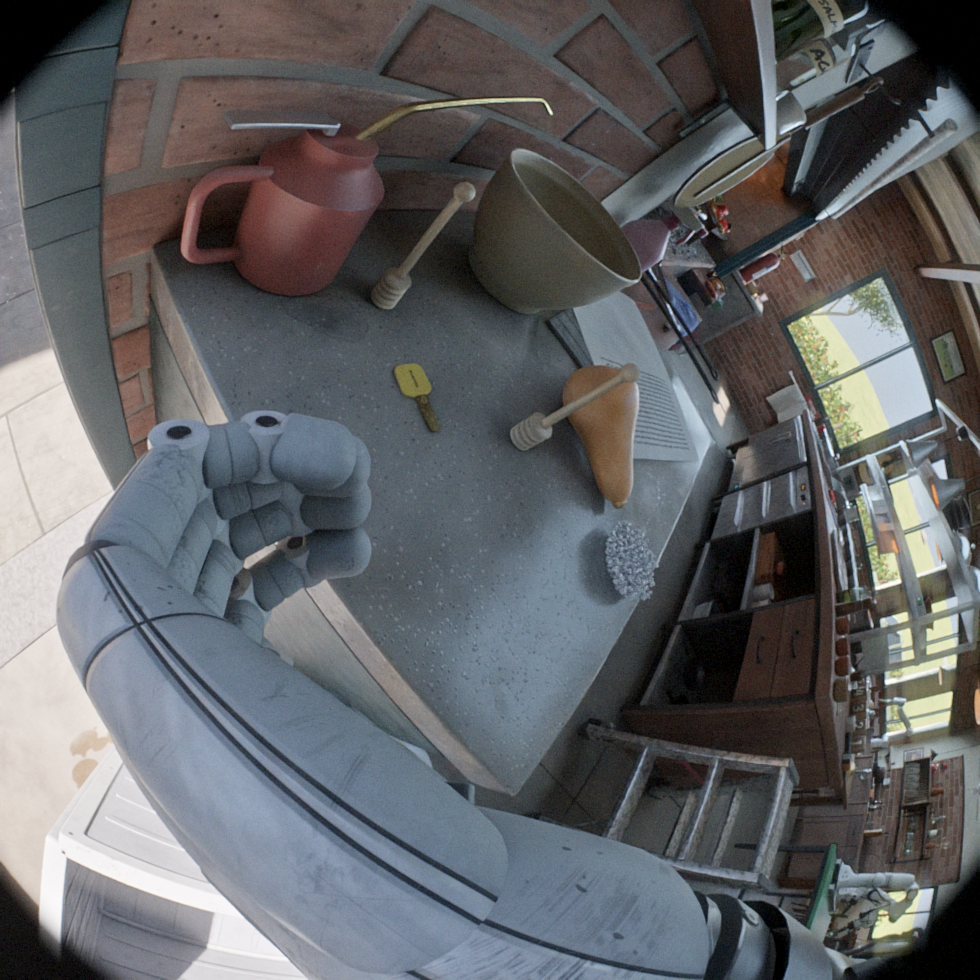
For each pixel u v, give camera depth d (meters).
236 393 0.192
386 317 0.272
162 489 0.067
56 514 0.631
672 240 1.661
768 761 0.934
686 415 0.568
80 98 0.057
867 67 0.223
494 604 0.254
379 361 0.257
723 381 4.389
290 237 0.182
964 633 3.061
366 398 0.243
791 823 2.755
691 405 0.600
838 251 2.824
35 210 0.084
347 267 0.264
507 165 0.258
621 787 1.448
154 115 0.098
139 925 0.289
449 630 0.229
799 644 1.212
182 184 0.153
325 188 0.164
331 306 0.246
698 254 2.141
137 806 0.284
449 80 0.189
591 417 0.322
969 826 1.729
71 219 0.109
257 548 0.130
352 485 0.126
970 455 2.557
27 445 0.599
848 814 2.367
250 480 0.100
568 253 0.272
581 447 0.364
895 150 0.549
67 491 0.663
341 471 0.104
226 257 0.187
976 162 0.683
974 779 2.272
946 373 2.493
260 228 0.176
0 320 0.547
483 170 0.331
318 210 0.170
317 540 0.146
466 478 0.272
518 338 0.359
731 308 3.057
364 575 0.209
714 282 2.228
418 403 0.264
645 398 0.481
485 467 0.285
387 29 0.126
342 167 0.162
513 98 0.186
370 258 0.280
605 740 1.308
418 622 0.219
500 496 0.285
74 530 0.657
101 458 0.324
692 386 3.439
